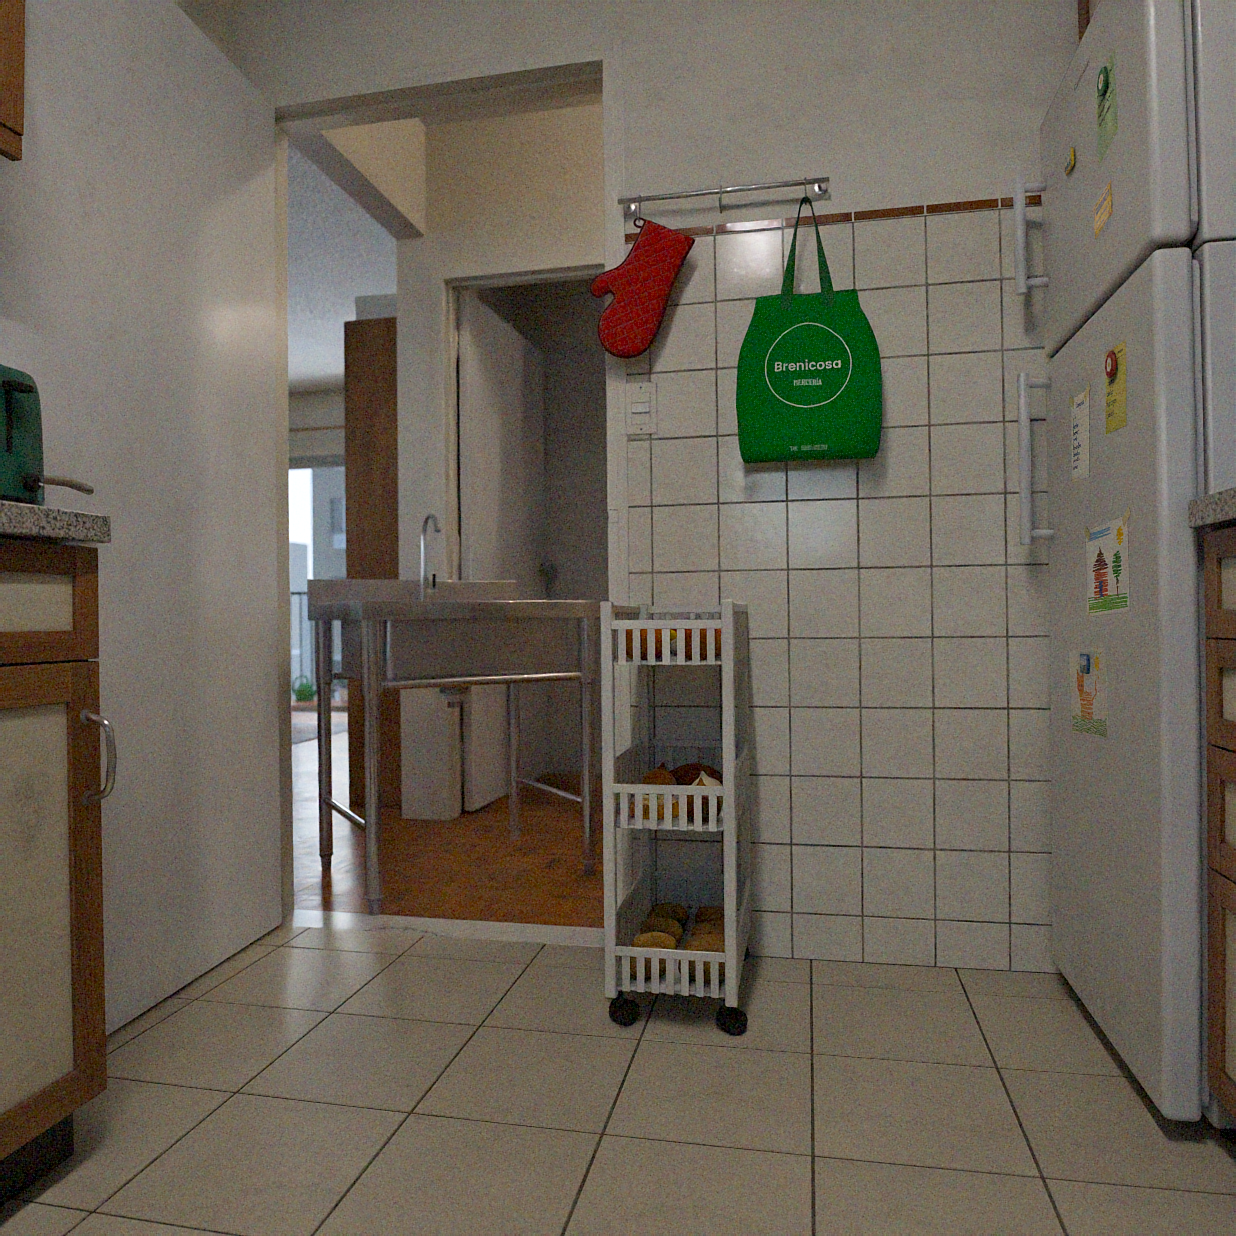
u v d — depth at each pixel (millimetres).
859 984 1819
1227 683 1161
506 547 3848
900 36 1917
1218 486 1219
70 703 1189
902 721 1917
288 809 2326
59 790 1177
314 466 7359
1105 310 1441
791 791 1967
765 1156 1239
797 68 1962
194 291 1887
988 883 1881
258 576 2123
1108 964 1465
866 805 1932
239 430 2050
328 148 2741
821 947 1951
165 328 1792
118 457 1656
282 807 2278
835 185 1945
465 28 2119
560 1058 1528
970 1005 1715
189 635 1860
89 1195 1161
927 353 1909
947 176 1898
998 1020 1644
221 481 1979
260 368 2140
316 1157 1247
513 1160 1238
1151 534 1265
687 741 1983
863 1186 1169
